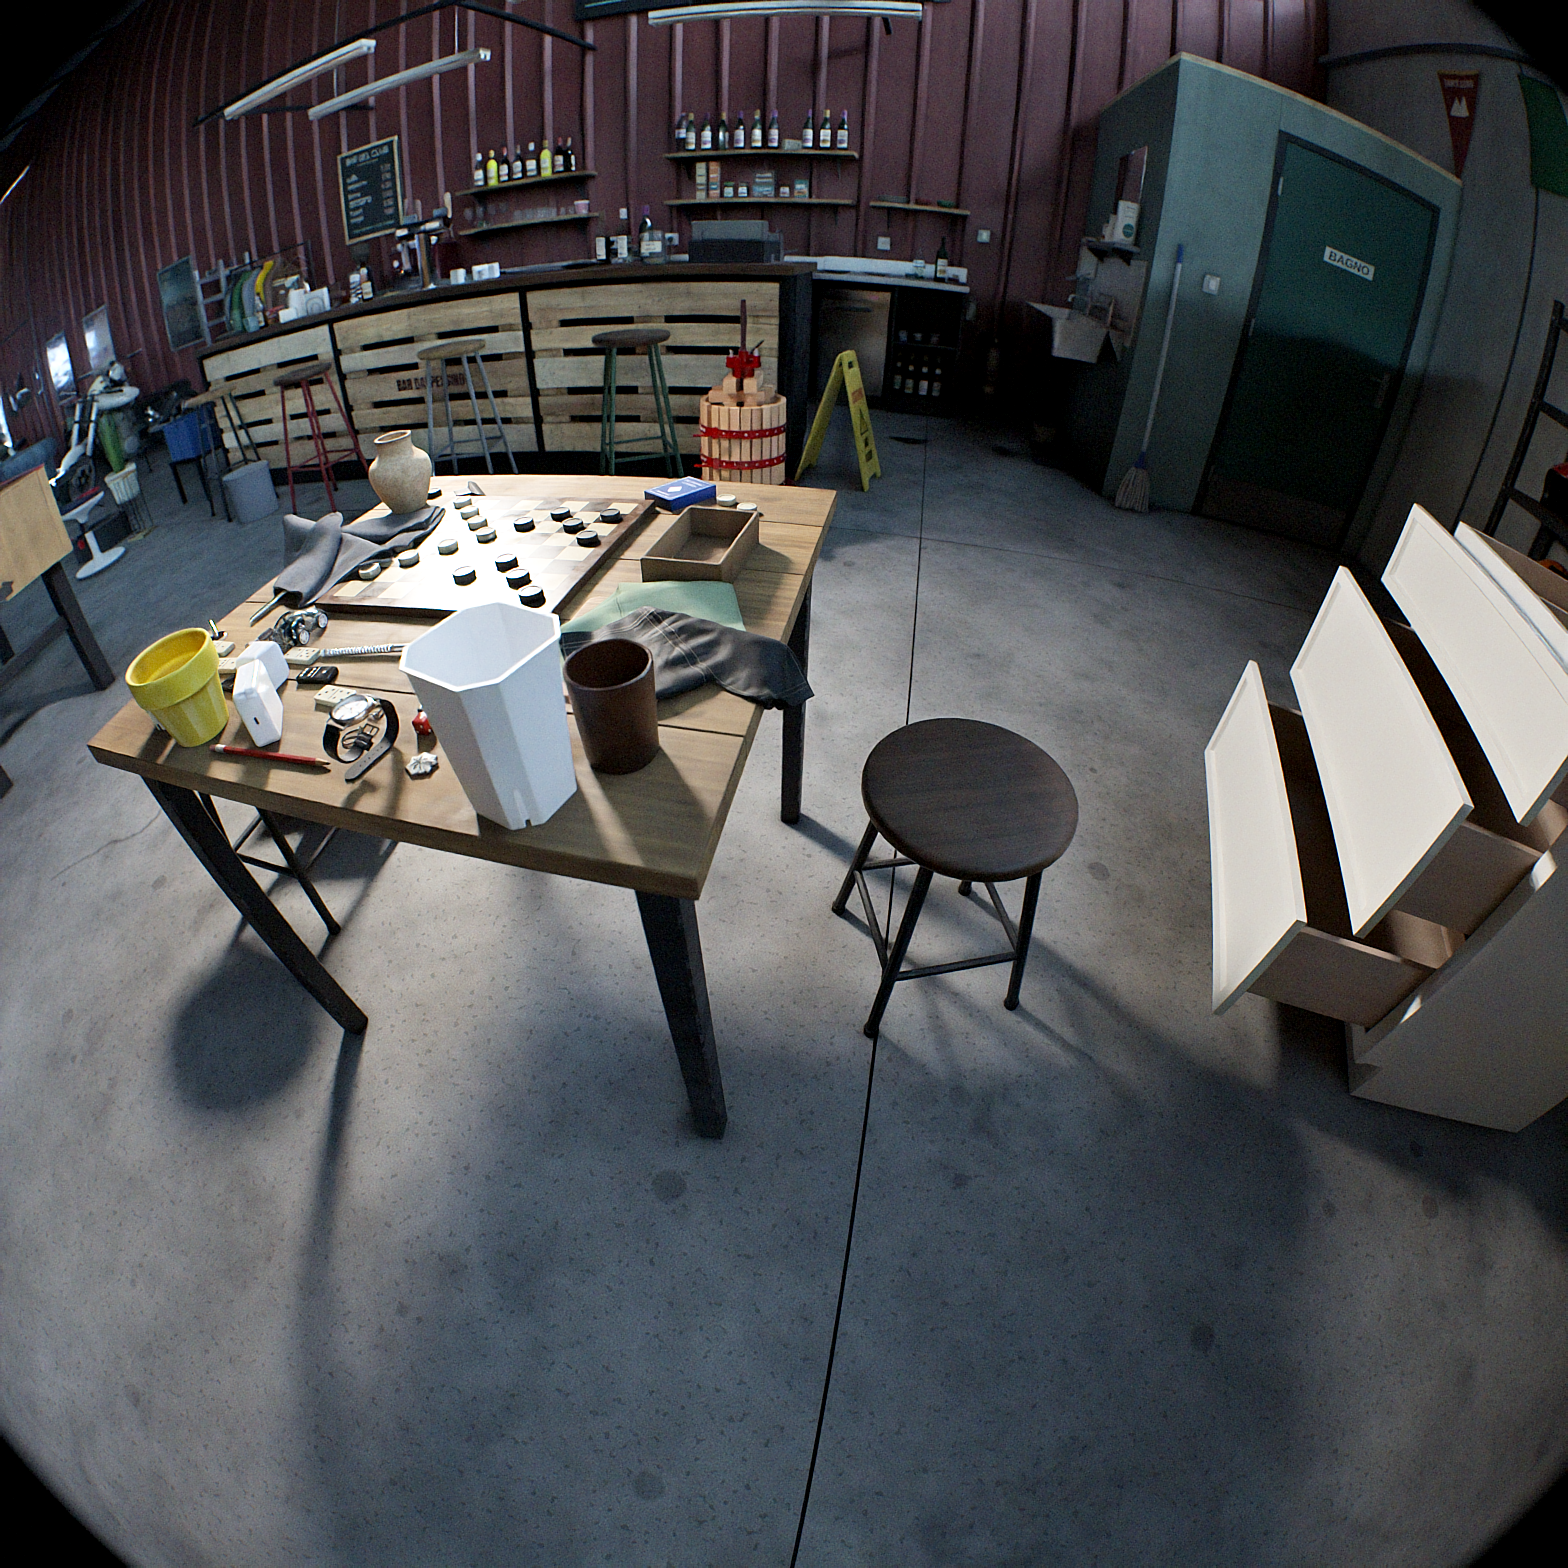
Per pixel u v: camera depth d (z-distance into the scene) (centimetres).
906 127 335.6
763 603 77.0
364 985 114.8
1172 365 274.3
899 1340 78.4
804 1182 95.7
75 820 137.5
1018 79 296.6
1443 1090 90.4
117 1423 41.7
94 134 249.2
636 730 52.9
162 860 131.2
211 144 321.0
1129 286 276.2
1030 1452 65.1
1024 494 317.1
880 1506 60.6
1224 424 286.5
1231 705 141.0
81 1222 67.3
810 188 374.2
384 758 56.1
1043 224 365.3
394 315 266.4
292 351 279.9
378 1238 82.3
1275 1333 72.5
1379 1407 57.5
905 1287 84.1
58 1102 82.2
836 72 313.8
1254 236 220.0
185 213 366.9
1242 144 190.8
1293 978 95.6
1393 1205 84.0
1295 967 94.0
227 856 75.8
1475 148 127.3
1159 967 124.7
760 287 247.4
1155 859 145.6
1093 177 333.1
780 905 134.4
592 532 85.9
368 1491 52.6
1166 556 274.7
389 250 421.5
